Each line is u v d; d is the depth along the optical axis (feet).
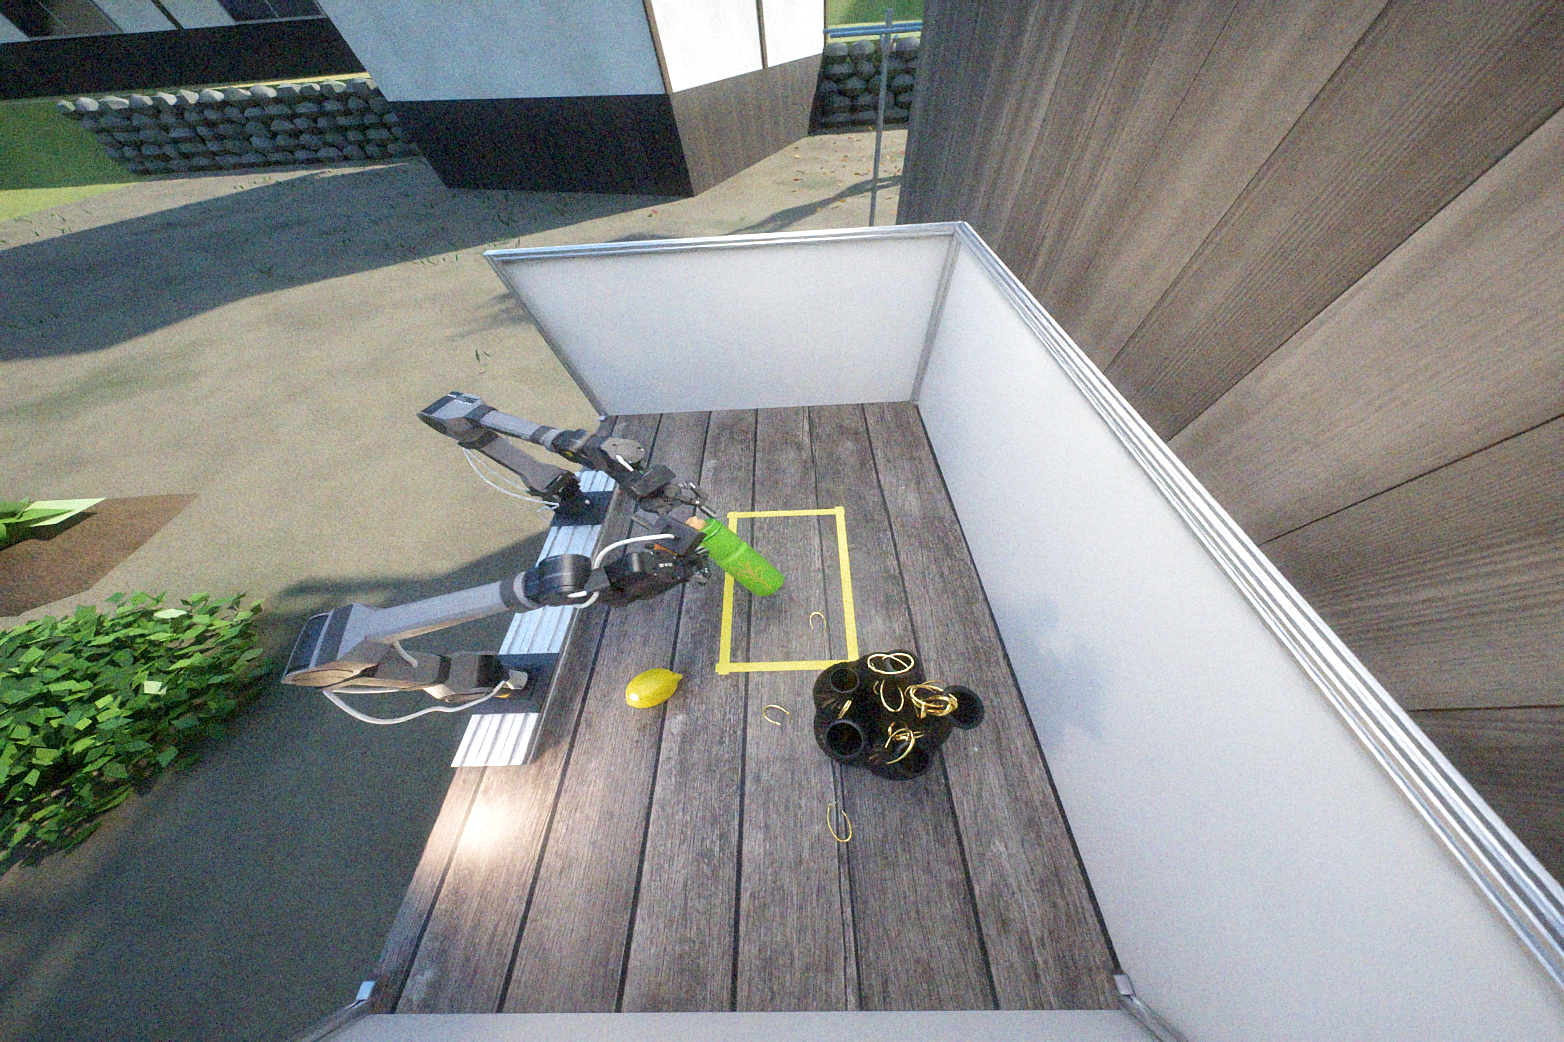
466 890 2.193
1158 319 1.800
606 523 3.681
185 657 5.746
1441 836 0.819
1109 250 2.047
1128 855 1.806
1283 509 1.380
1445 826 0.812
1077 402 1.914
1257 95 1.362
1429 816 0.837
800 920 2.060
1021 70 2.667
